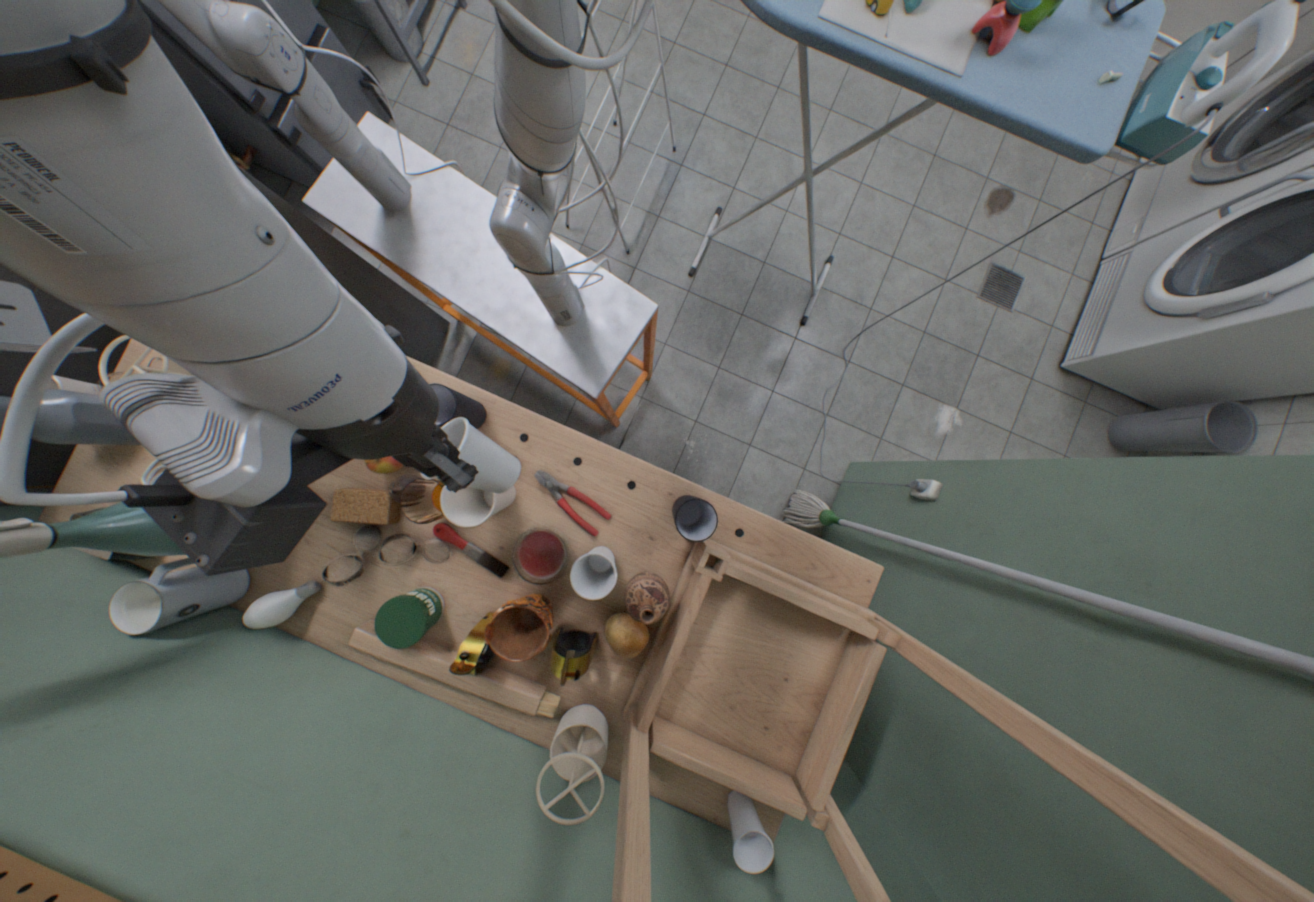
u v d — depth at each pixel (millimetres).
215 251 98
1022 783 578
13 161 67
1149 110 579
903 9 605
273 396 136
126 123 75
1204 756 435
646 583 484
